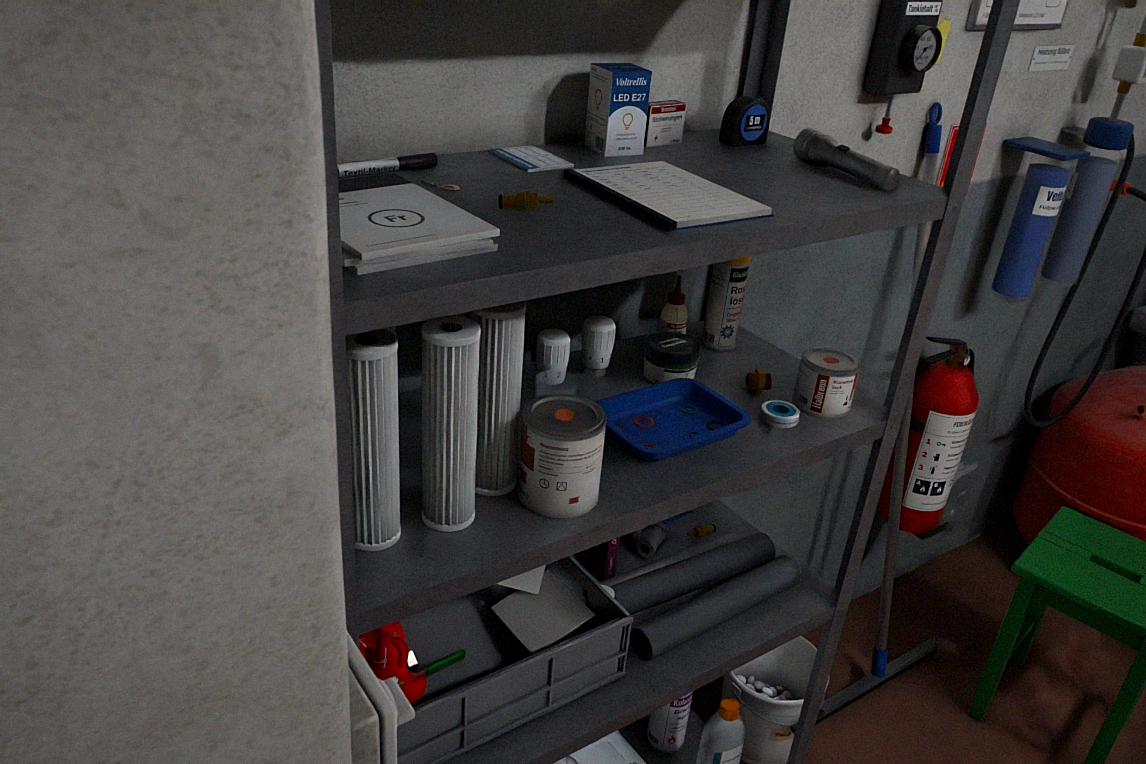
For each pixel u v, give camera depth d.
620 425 1.282
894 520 2.059
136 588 0.377
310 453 0.396
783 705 1.869
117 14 0.285
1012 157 2.012
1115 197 2.138
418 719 1.140
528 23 1.211
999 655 2.063
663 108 1.305
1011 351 2.414
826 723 2.110
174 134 0.309
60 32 0.279
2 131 0.281
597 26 1.272
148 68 0.296
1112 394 2.381
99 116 0.294
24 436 0.324
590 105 1.266
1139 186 2.416
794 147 1.304
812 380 1.340
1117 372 2.448
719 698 2.153
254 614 0.417
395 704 0.640
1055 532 2.064
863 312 1.941
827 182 1.223
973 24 1.714
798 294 1.789
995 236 2.117
